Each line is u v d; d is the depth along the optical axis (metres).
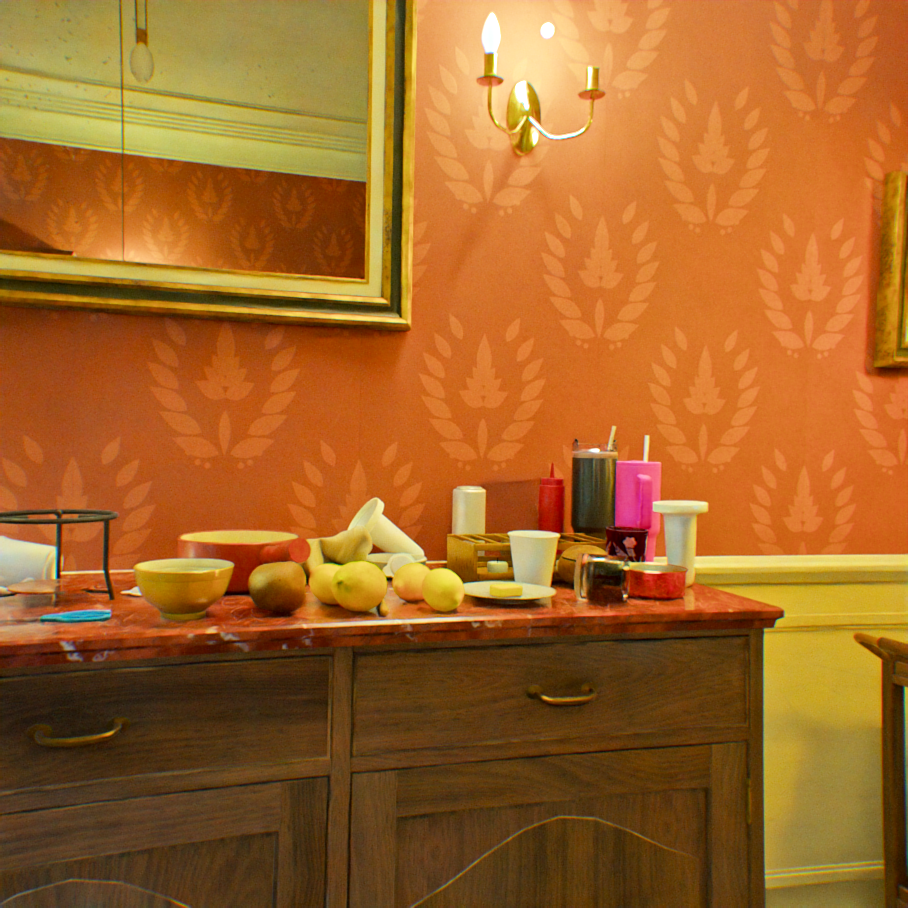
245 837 1.288
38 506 1.711
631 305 2.063
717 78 2.113
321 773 1.315
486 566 1.799
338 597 1.351
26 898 1.211
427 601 1.397
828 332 2.216
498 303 1.969
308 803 1.311
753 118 2.143
